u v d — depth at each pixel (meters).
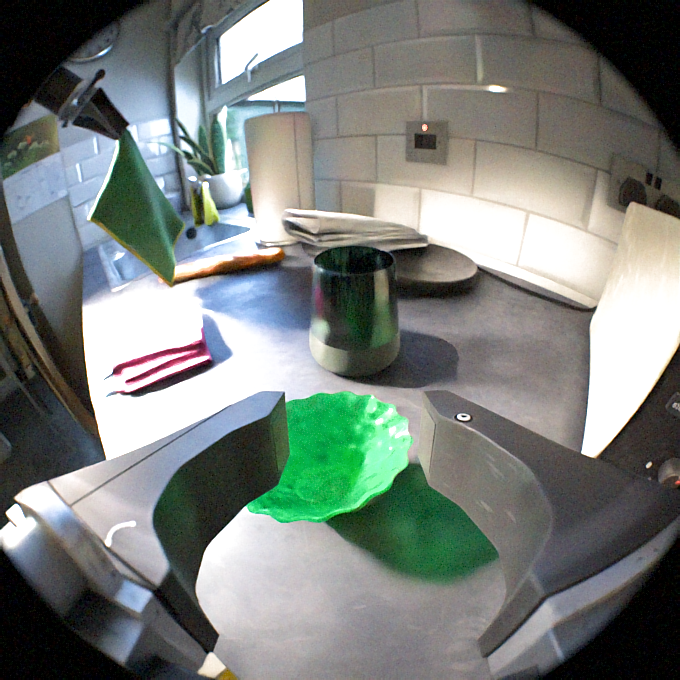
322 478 0.183
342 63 0.411
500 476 0.053
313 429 0.217
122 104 0.748
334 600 0.116
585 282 0.346
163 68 0.772
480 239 0.457
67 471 0.965
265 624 0.101
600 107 0.181
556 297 0.379
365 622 0.103
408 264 0.425
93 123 0.198
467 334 0.307
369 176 0.546
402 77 0.365
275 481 0.081
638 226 0.151
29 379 1.532
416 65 0.333
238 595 0.115
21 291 0.874
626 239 0.188
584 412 0.200
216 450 0.061
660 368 0.085
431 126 0.393
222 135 0.844
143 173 0.286
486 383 0.245
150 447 0.055
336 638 0.096
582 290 0.357
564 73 0.185
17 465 0.882
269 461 0.079
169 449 0.055
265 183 0.503
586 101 0.192
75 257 0.941
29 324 0.616
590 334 0.276
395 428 0.214
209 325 0.345
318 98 0.506
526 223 0.383
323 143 0.571
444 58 0.295
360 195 0.588
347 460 0.194
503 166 0.356
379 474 0.184
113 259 0.717
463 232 0.474
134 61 0.637
